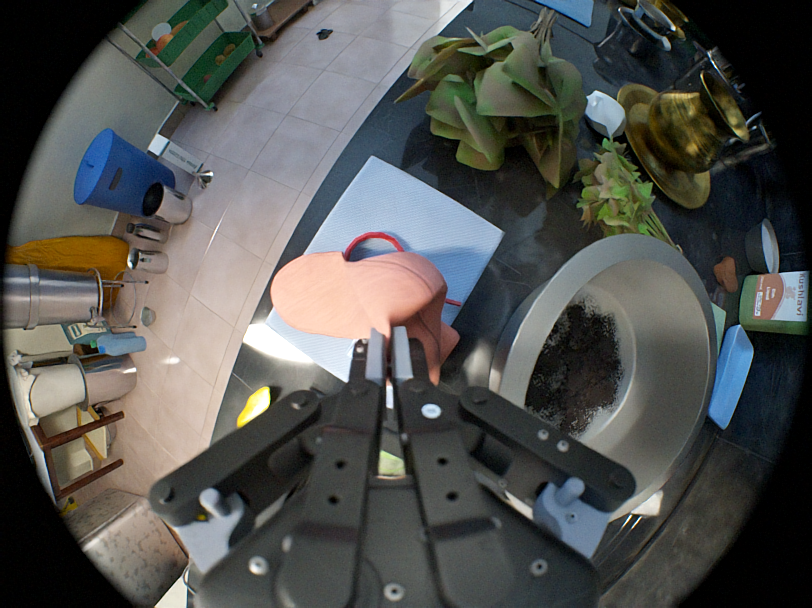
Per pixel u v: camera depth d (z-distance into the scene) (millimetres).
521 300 209
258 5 762
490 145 156
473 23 206
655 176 193
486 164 206
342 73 986
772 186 168
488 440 87
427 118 209
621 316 205
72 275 589
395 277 125
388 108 209
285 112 994
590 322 203
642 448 157
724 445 182
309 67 989
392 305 118
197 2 536
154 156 978
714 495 156
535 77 123
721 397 200
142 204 804
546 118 156
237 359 215
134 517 827
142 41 478
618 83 202
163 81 742
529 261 208
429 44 141
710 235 202
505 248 209
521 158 207
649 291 164
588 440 205
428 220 209
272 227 1000
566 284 124
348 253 200
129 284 1023
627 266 149
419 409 76
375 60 982
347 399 79
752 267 194
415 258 141
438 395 81
